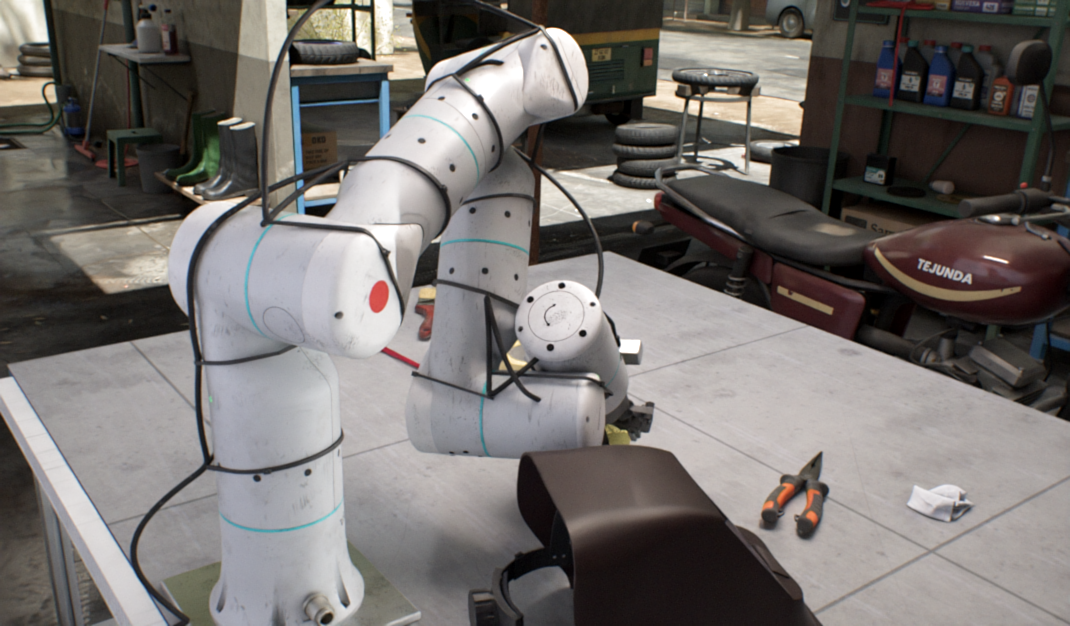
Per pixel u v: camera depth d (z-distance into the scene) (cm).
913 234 218.9
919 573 116.0
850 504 130.2
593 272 221.5
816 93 492.9
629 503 88.7
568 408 105.5
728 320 194.8
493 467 136.8
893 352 233.1
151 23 574.6
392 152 95.8
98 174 646.1
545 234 540.8
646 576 86.6
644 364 172.7
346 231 86.5
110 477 131.2
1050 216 175.0
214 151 543.3
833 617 107.7
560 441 106.1
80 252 485.4
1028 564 118.4
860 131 477.1
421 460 138.0
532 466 102.3
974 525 126.2
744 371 171.0
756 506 129.1
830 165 448.1
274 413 92.4
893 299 233.7
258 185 528.7
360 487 130.7
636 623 87.2
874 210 448.8
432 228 96.2
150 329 392.4
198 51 561.3
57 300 420.5
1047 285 198.4
